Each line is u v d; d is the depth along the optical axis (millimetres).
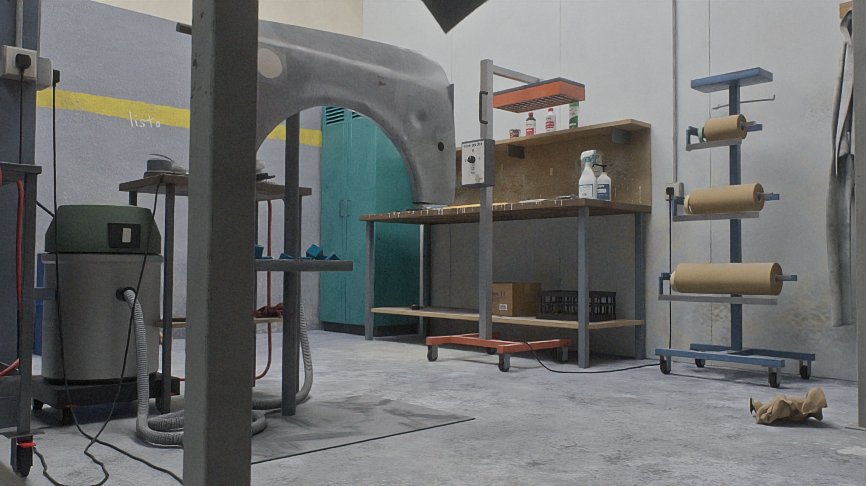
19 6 2278
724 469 1860
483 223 3876
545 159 4698
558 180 4616
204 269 820
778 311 3609
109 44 4759
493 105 4322
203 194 828
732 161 3520
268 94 2051
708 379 3374
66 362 2365
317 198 5858
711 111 3896
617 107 4327
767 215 3663
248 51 854
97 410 2552
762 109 3697
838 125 3299
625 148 4264
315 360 3950
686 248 3977
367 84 2302
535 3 4815
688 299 3474
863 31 2380
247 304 846
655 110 4142
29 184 1753
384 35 5984
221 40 830
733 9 3825
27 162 2302
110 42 4764
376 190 5293
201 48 844
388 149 5381
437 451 2020
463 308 5115
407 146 2391
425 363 3860
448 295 5334
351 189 5499
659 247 4096
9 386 1715
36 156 4445
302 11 5799
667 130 4083
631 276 4222
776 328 3613
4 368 1917
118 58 4797
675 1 4061
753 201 3301
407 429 2264
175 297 5028
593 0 4477
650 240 4139
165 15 5024
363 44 2366
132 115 4852
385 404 2672
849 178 3282
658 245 4101
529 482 1735
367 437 2154
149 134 4928
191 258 846
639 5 4239
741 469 1861
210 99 823
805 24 3557
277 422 2351
